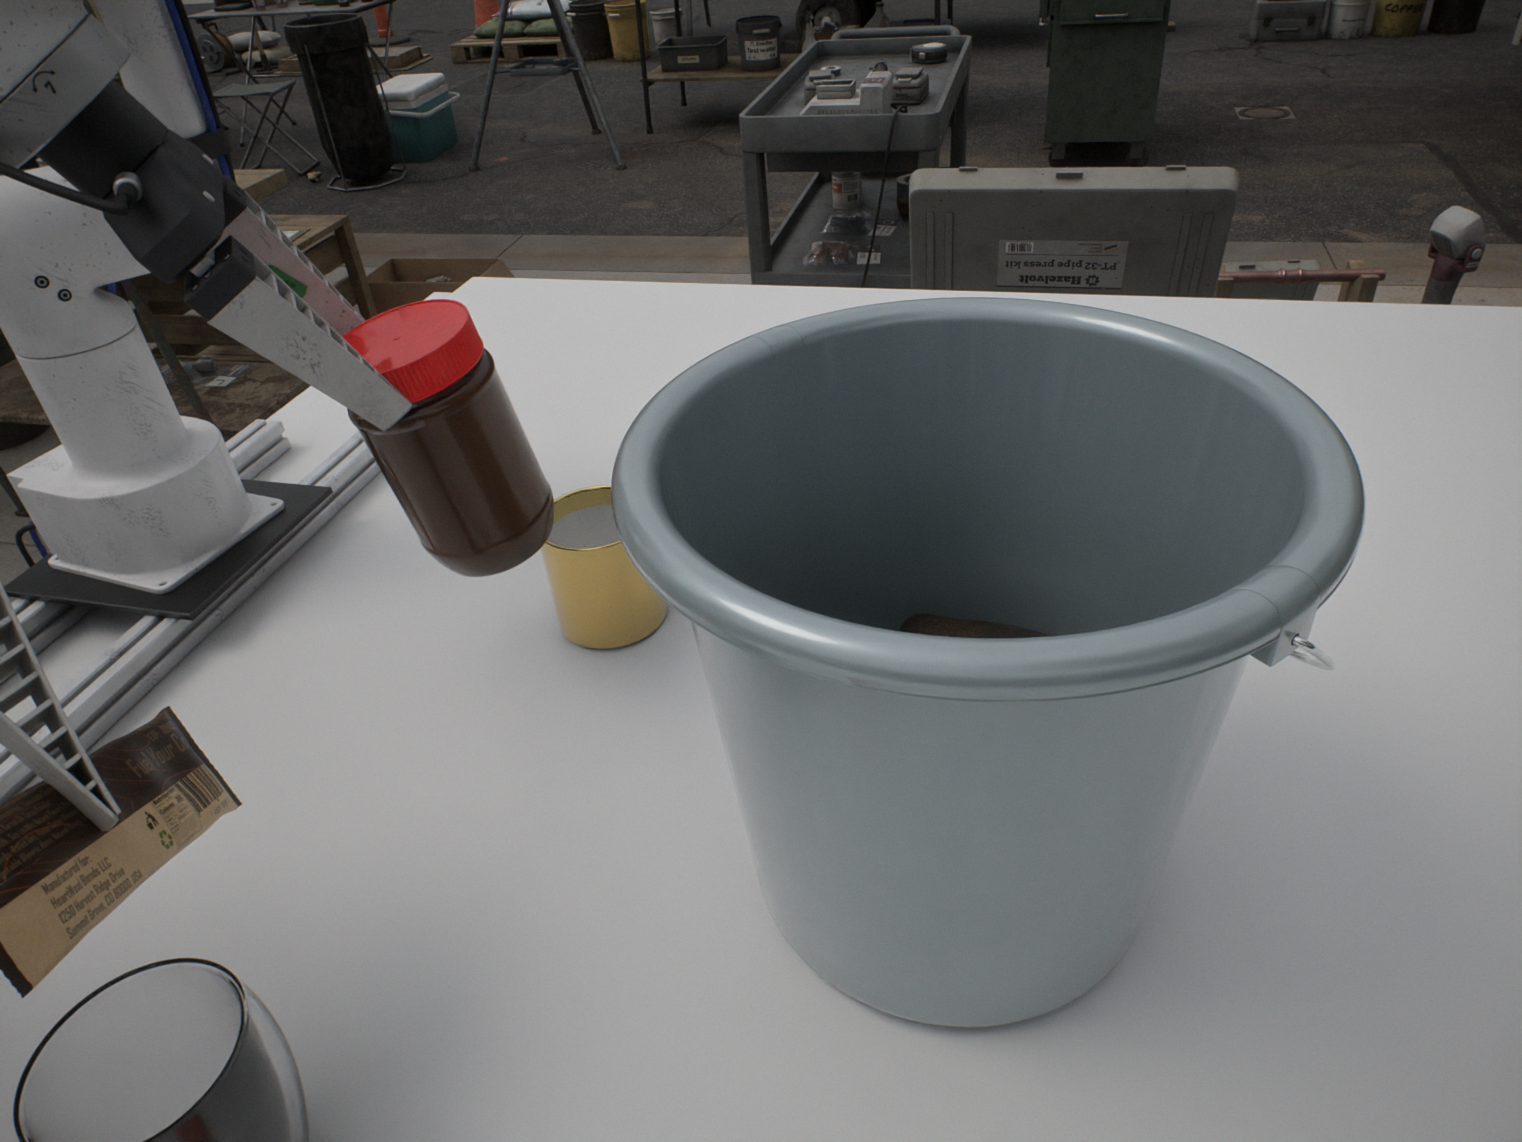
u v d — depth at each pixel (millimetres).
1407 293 3324
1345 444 391
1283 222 3937
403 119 5472
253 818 640
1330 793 596
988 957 444
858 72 2778
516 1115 480
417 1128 478
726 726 445
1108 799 382
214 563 808
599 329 1222
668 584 358
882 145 2233
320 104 5033
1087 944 457
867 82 2247
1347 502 359
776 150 2292
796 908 486
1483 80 5408
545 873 590
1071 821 385
